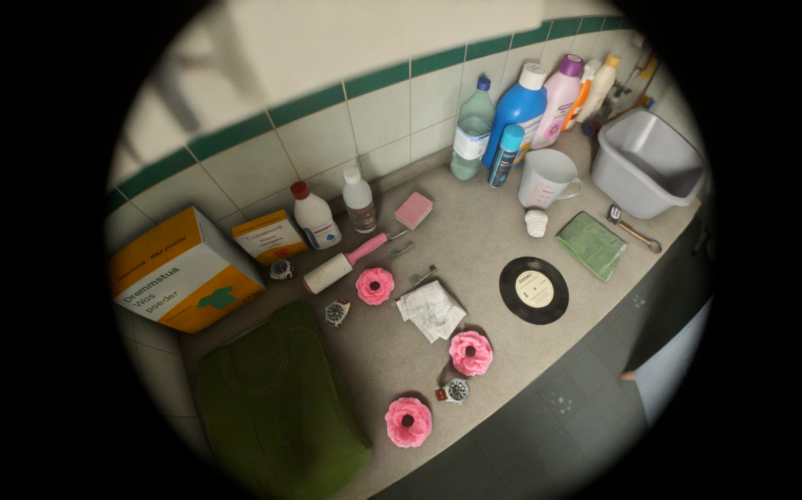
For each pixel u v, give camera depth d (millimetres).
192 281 464
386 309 613
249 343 562
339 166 642
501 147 676
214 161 460
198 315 540
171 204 466
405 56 176
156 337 495
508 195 778
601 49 841
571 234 692
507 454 1145
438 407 512
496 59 643
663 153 792
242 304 611
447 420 499
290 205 649
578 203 763
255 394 495
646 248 686
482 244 696
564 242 690
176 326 518
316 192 665
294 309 577
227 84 130
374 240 661
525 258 674
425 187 795
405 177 788
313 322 576
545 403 1254
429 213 747
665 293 1522
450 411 508
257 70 134
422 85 591
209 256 450
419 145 742
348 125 569
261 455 415
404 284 643
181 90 89
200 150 430
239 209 572
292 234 610
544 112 692
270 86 144
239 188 533
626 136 843
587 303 613
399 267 665
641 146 846
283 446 437
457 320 588
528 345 569
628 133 835
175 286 445
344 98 515
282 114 470
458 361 538
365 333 586
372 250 663
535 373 540
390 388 530
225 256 491
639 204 692
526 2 187
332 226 642
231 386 495
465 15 173
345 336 583
